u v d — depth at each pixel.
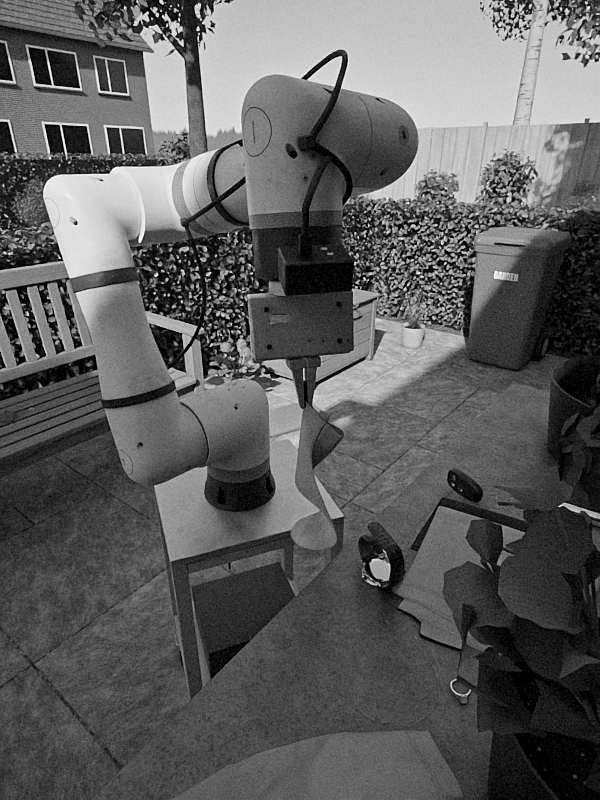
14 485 2.241
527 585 0.290
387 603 0.590
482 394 3.114
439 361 3.605
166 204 0.834
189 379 2.249
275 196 0.507
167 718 1.327
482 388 3.199
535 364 3.562
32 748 1.263
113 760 1.240
